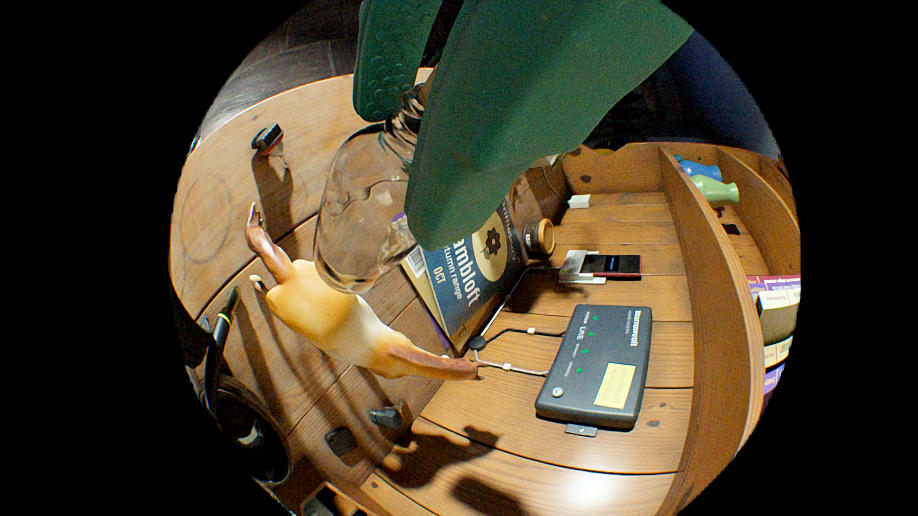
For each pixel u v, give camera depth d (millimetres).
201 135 271
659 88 2556
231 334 144
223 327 114
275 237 195
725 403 105
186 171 66
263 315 181
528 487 210
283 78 648
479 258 440
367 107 60
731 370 118
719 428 94
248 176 158
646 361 273
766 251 286
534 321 462
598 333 343
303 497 113
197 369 82
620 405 236
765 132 425
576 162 882
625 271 464
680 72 1806
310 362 222
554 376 309
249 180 160
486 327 480
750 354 88
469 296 418
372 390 287
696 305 301
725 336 154
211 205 122
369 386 284
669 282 413
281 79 640
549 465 230
